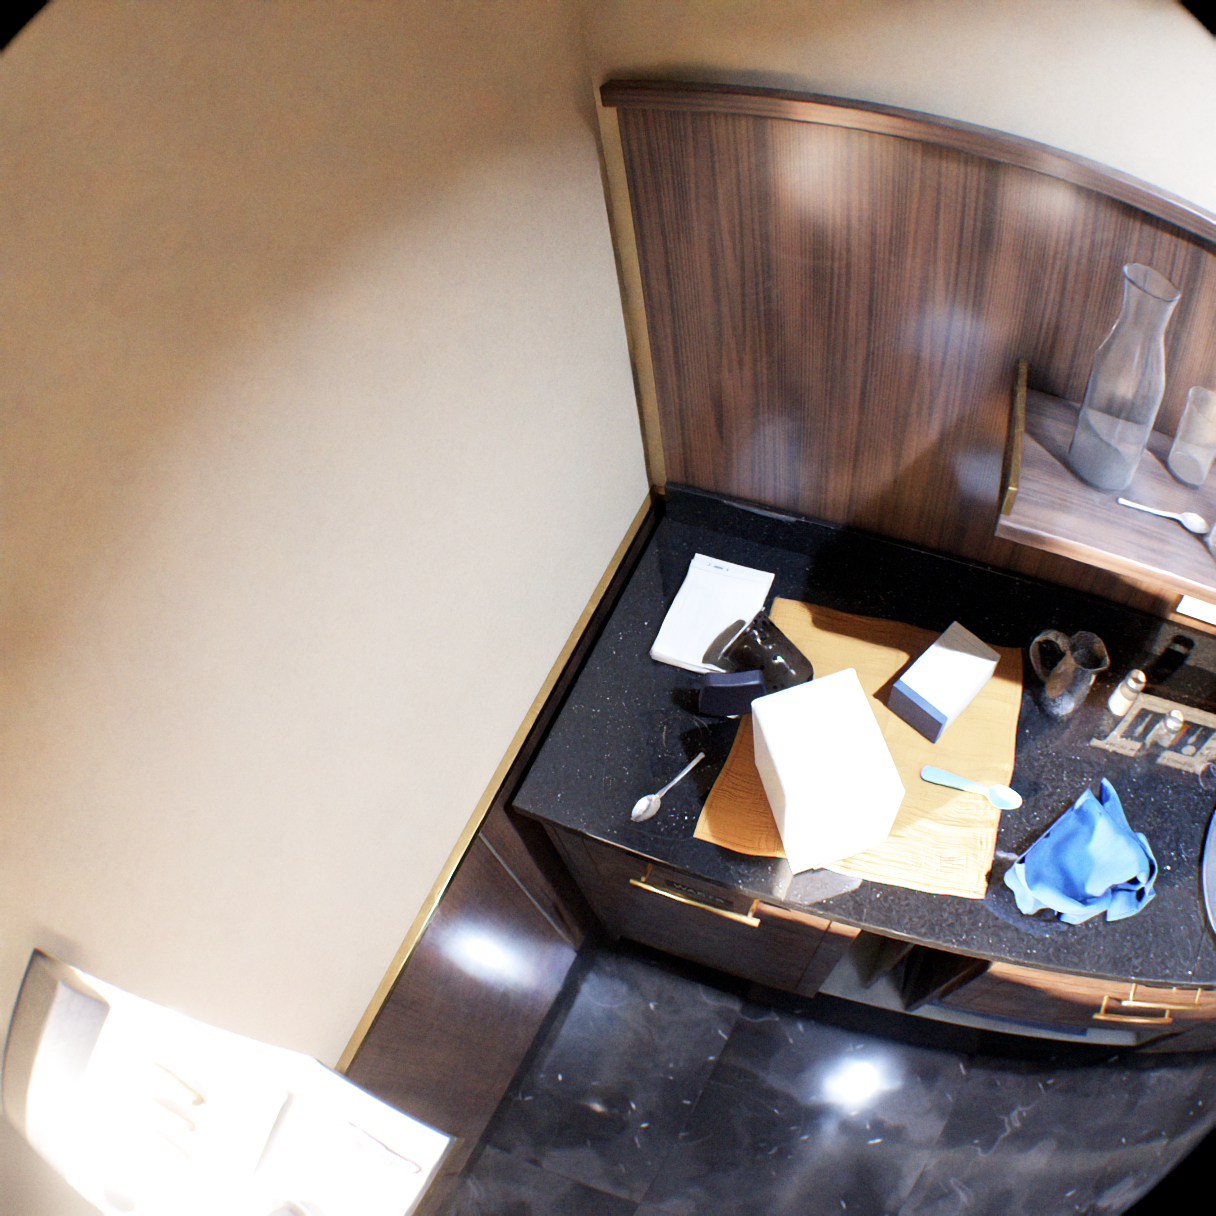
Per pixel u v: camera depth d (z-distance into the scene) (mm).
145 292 427
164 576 516
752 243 911
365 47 512
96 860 481
